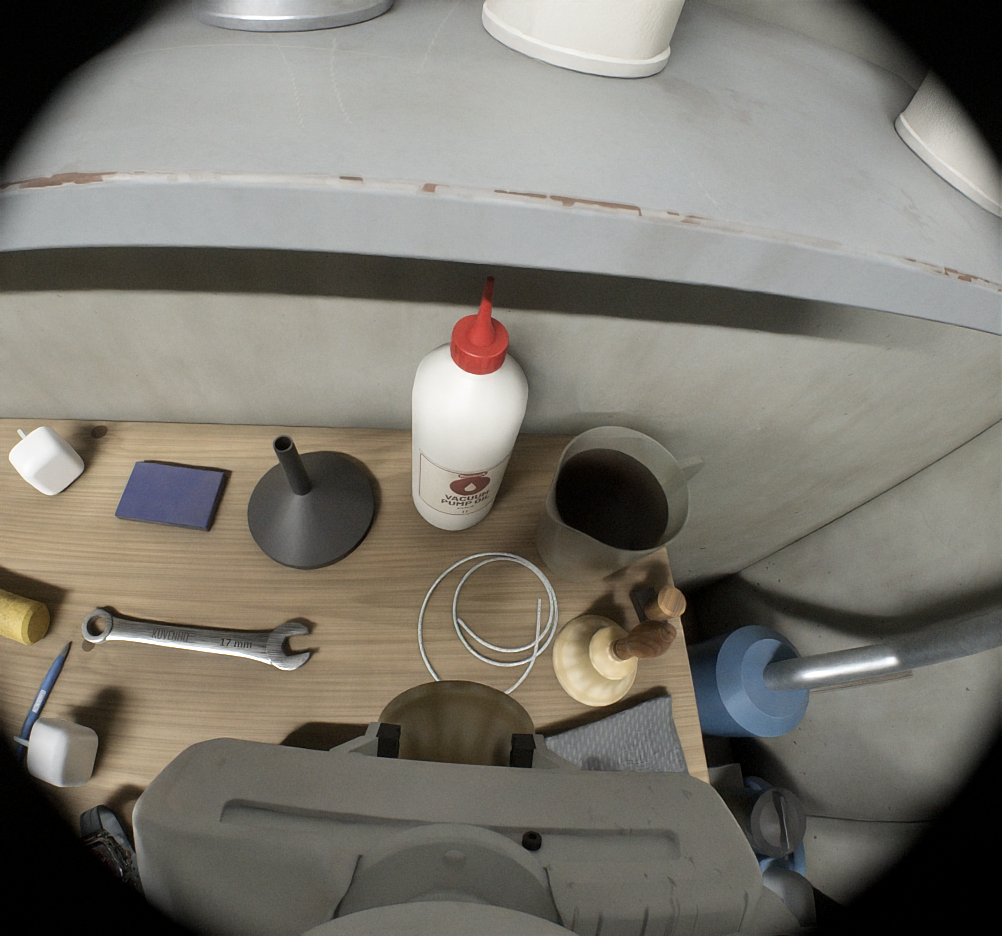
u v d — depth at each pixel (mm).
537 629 464
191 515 457
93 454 480
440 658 442
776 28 217
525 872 121
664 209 108
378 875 119
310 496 441
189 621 422
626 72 139
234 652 410
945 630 612
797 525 939
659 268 120
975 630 559
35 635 373
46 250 312
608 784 175
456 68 128
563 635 461
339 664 427
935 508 712
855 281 124
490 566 491
